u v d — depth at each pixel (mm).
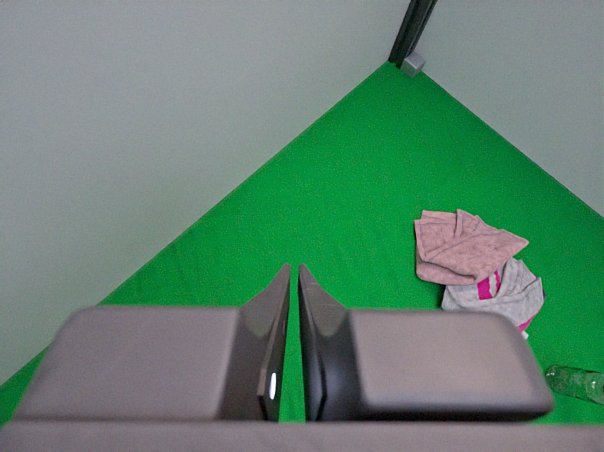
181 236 508
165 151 337
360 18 430
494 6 447
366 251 513
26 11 172
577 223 539
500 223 534
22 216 266
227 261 500
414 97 595
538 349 482
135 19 216
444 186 548
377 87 598
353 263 507
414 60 584
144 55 240
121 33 216
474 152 568
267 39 326
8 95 194
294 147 558
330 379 53
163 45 246
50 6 178
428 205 538
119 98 251
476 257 450
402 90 598
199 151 382
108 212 342
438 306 493
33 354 446
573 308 500
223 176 473
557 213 543
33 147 229
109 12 202
